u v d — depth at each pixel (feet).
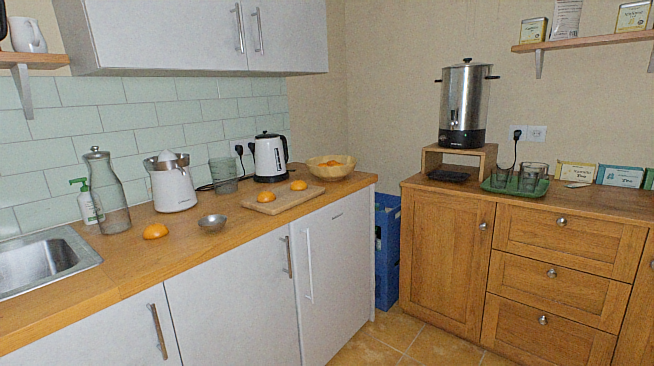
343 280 4.844
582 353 4.044
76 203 3.653
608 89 4.416
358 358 5.091
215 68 3.612
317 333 4.519
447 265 4.989
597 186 4.387
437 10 5.608
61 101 3.410
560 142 4.928
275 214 3.502
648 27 4.026
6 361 1.933
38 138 3.313
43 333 2.000
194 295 2.871
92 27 2.693
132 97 3.929
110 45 2.811
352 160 5.034
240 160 5.317
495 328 4.704
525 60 4.954
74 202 3.637
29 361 2.020
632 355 3.680
